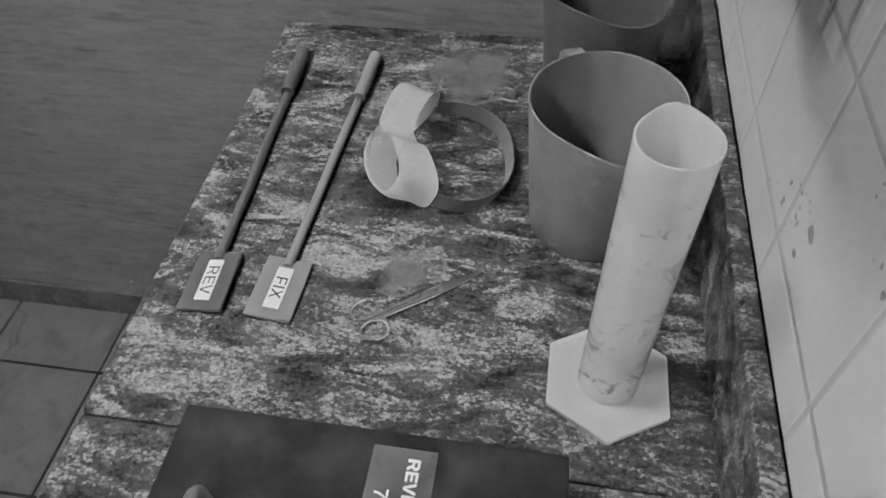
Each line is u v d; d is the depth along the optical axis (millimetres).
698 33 844
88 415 639
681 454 599
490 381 648
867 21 435
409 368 659
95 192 1449
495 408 631
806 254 492
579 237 699
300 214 788
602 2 870
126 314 1805
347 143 862
